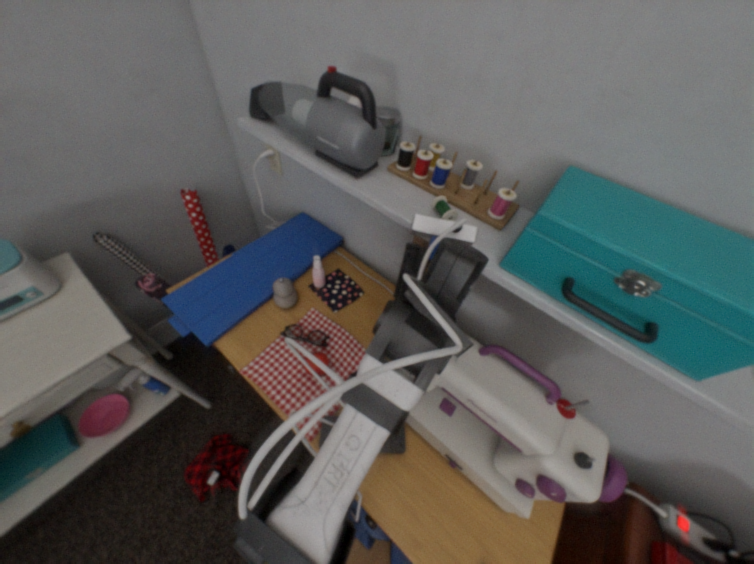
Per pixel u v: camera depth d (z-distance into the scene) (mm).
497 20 405
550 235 344
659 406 591
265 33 698
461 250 290
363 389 246
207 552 1002
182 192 1063
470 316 813
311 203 1018
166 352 1366
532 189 506
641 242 316
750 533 626
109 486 1083
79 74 727
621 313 343
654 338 310
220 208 1274
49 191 805
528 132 459
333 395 178
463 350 246
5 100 661
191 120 986
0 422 607
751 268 309
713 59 308
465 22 430
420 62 504
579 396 719
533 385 469
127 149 891
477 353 493
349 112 468
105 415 977
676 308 302
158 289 904
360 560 725
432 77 506
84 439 932
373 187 516
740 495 588
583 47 366
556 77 399
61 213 853
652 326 321
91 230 937
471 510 573
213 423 1257
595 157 422
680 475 658
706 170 358
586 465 402
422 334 253
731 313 274
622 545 612
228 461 1155
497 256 434
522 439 431
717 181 358
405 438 643
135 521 1030
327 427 627
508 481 540
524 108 444
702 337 302
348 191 522
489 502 586
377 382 248
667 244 320
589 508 793
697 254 314
